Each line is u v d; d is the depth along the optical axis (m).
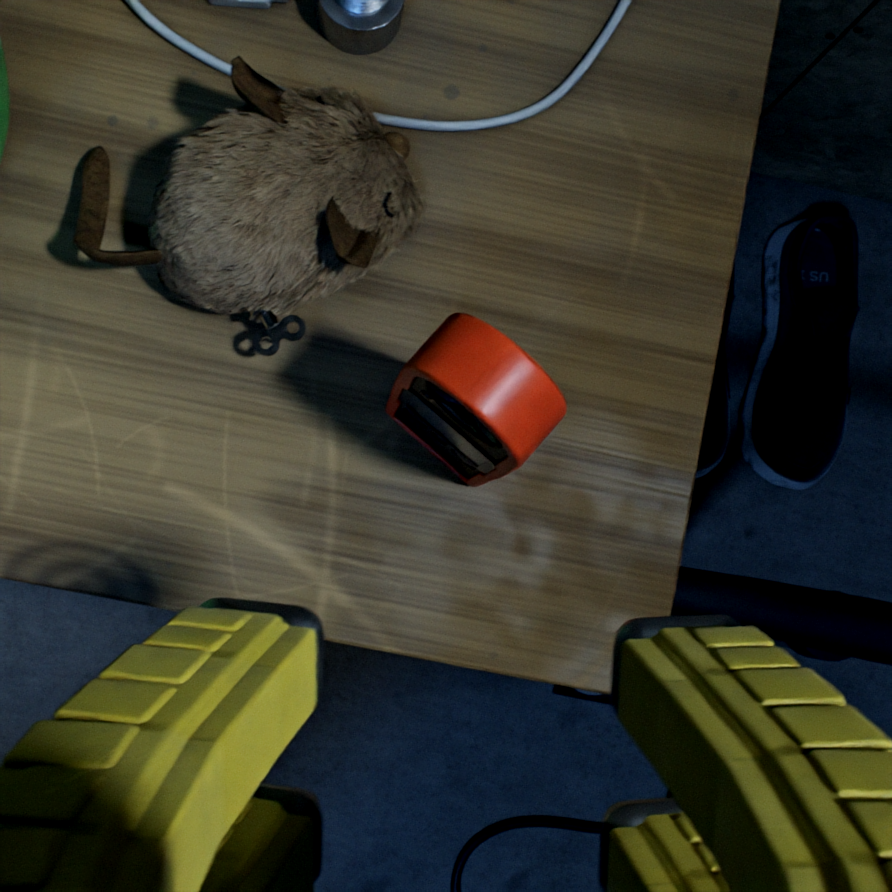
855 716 0.146
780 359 1.279
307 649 0.170
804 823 0.124
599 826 1.261
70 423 0.408
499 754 1.266
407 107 0.430
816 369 1.257
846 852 0.118
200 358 0.415
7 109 0.407
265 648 0.165
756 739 0.141
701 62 0.443
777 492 1.323
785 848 0.120
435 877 1.248
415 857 1.248
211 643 0.163
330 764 1.248
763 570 1.313
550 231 0.431
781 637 0.650
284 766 1.243
